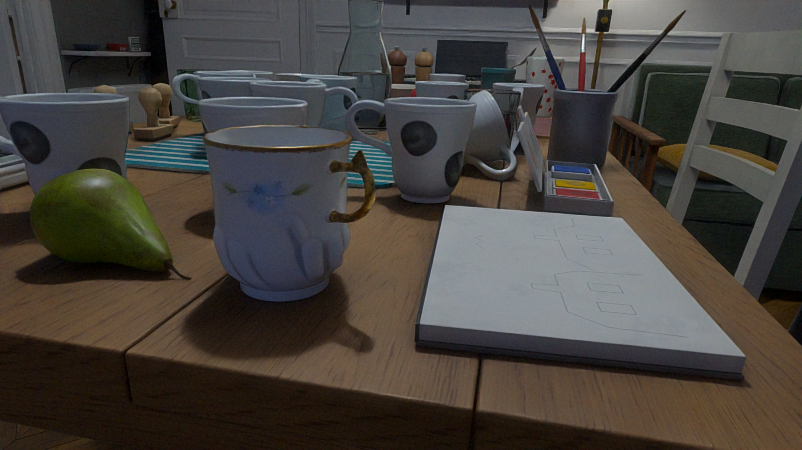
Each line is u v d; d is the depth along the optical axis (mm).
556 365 235
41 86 2439
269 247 262
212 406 232
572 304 268
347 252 359
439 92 782
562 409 206
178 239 370
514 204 492
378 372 225
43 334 244
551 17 2713
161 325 257
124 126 401
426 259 352
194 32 3053
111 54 2584
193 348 238
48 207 298
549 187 546
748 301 307
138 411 332
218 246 274
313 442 310
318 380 218
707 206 1979
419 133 445
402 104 442
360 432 219
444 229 376
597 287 289
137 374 235
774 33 984
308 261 270
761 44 1020
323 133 311
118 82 2896
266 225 258
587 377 227
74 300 277
